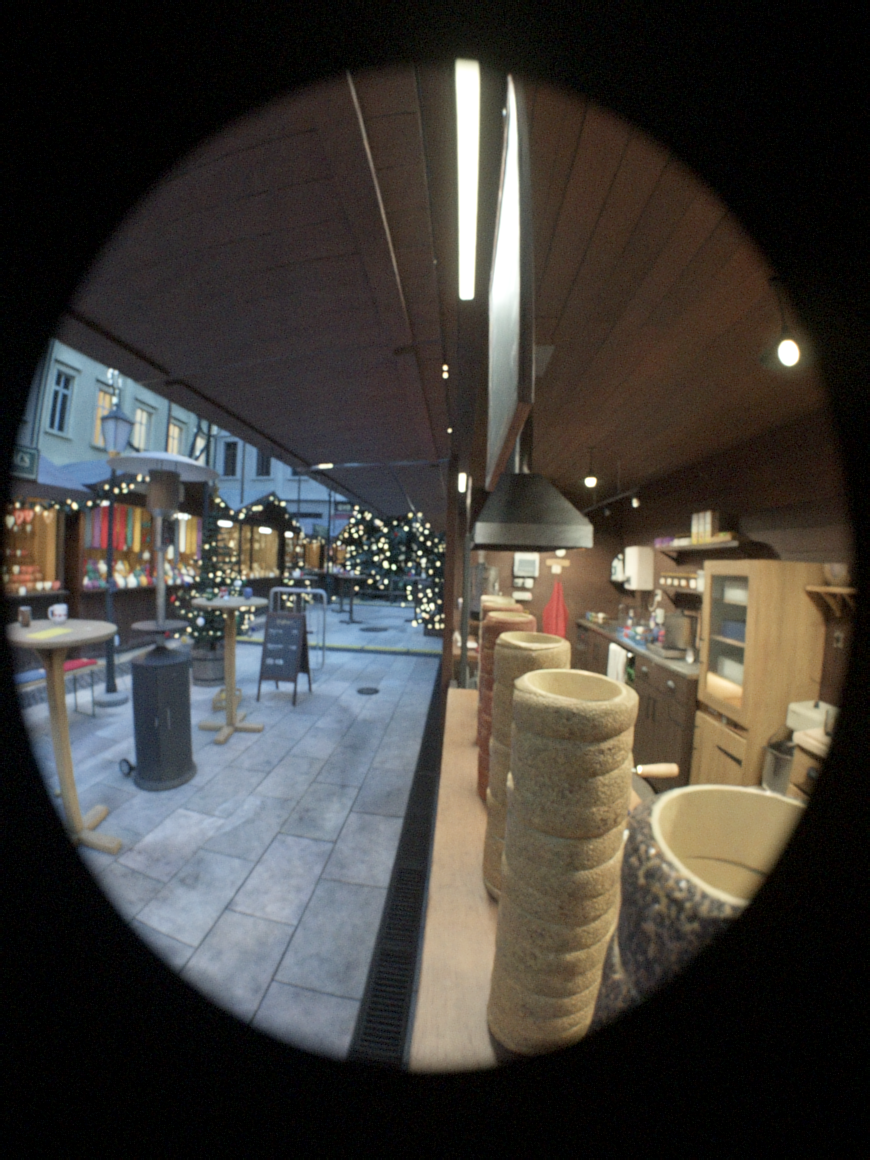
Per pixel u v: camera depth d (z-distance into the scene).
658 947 0.070
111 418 3.669
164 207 0.581
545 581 5.004
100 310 0.817
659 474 3.780
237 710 4.025
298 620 4.481
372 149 0.548
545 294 1.337
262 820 2.314
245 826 2.235
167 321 0.930
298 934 1.546
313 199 0.635
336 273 0.837
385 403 1.586
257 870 1.897
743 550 2.447
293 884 1.836
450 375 1.418
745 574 1.941
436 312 1.003
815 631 1.809
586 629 4.869
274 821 2.318
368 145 0.540
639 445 2.945
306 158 0.551
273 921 1.601
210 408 1.477
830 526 1.780
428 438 1.996
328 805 2.543
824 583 1.802
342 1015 1.197
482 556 5.072
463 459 2.573
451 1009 0.226
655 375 1.836
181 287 0.813
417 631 9.251
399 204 0.662
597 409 2.347
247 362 1.204
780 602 1.831
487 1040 0.201
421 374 1.349
